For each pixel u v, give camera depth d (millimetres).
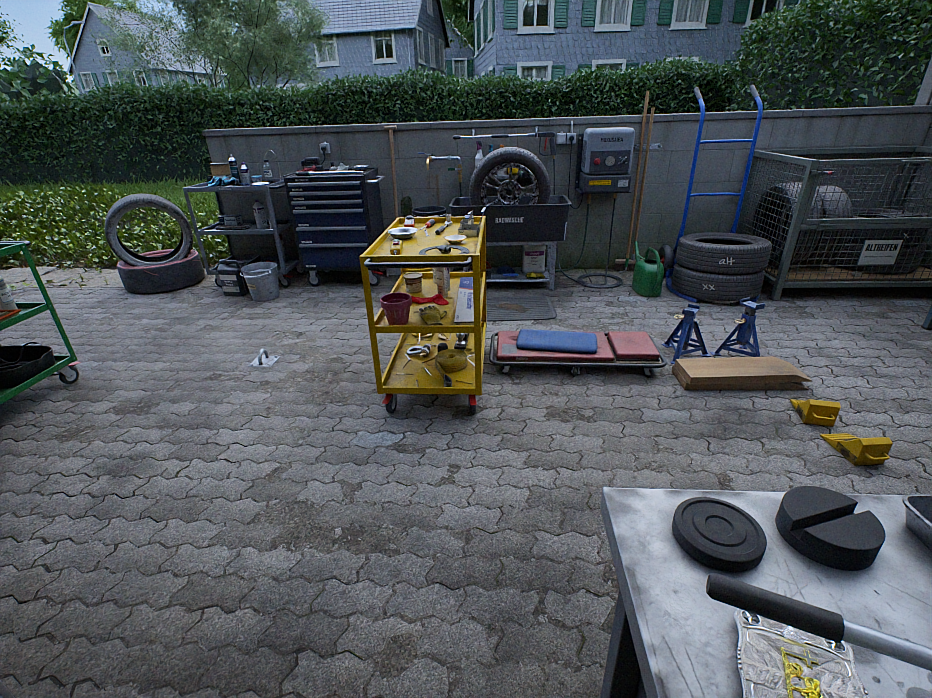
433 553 1599
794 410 2270
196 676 1269
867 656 451
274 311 3639
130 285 4064
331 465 2017
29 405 2528
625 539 582
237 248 4509
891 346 2814
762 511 615
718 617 490
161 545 1667
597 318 3326
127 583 1531
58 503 1866
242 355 2980
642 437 2122
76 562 1612
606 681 766
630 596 519
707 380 2403
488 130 3893
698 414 2264
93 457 2117
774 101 7843
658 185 3990
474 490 1859
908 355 2711
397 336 3163
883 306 3354
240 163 4153
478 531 1676
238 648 1334
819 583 521
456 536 1660
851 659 437
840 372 2566
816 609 378
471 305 2307
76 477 1999
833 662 435
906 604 496
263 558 1603
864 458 1896
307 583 1510
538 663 1271
